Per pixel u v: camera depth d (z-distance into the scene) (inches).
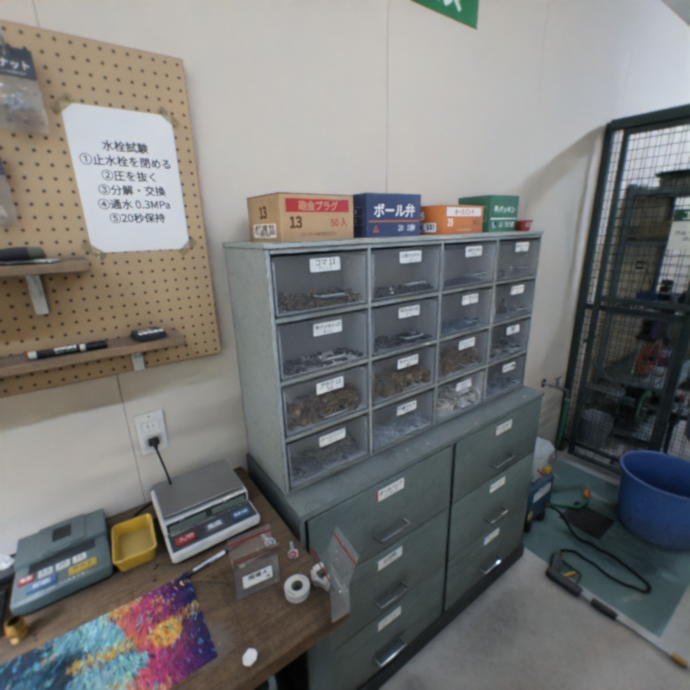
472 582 63.01
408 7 47.12
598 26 72.53
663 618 60.63
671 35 91.70
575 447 107.51
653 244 94.49
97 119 31.17
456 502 53.95
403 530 47.67
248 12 36.79
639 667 54.08
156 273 36.39
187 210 36.73
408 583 51.24
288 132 41.80
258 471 44.94
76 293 33.04
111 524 38.27
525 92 64.20
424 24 49.08
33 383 32.70
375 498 42.86
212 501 37.59
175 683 24.53
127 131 32.52
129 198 33.70
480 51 55.96
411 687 52.48
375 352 43.06
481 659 55.63
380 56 46.37
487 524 61.37
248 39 37.33
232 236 40.78
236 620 28.46
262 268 33.28
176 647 26.67
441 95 53.48
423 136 53.25
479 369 56.16
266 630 27.69
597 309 90.00
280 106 40.64
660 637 57.90
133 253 34.89
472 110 57.76
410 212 43.92
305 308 36.98
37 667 25.67
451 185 58.79
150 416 39.75
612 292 103.70
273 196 34.21
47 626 28.41
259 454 44.35
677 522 70.67
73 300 33.03
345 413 42.31
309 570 32.47
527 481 66.86
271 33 38.45
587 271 91.52
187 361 40.99
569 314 93.60
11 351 31.34
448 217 46.44
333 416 41.39
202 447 44.29
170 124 34.25
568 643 57.42
